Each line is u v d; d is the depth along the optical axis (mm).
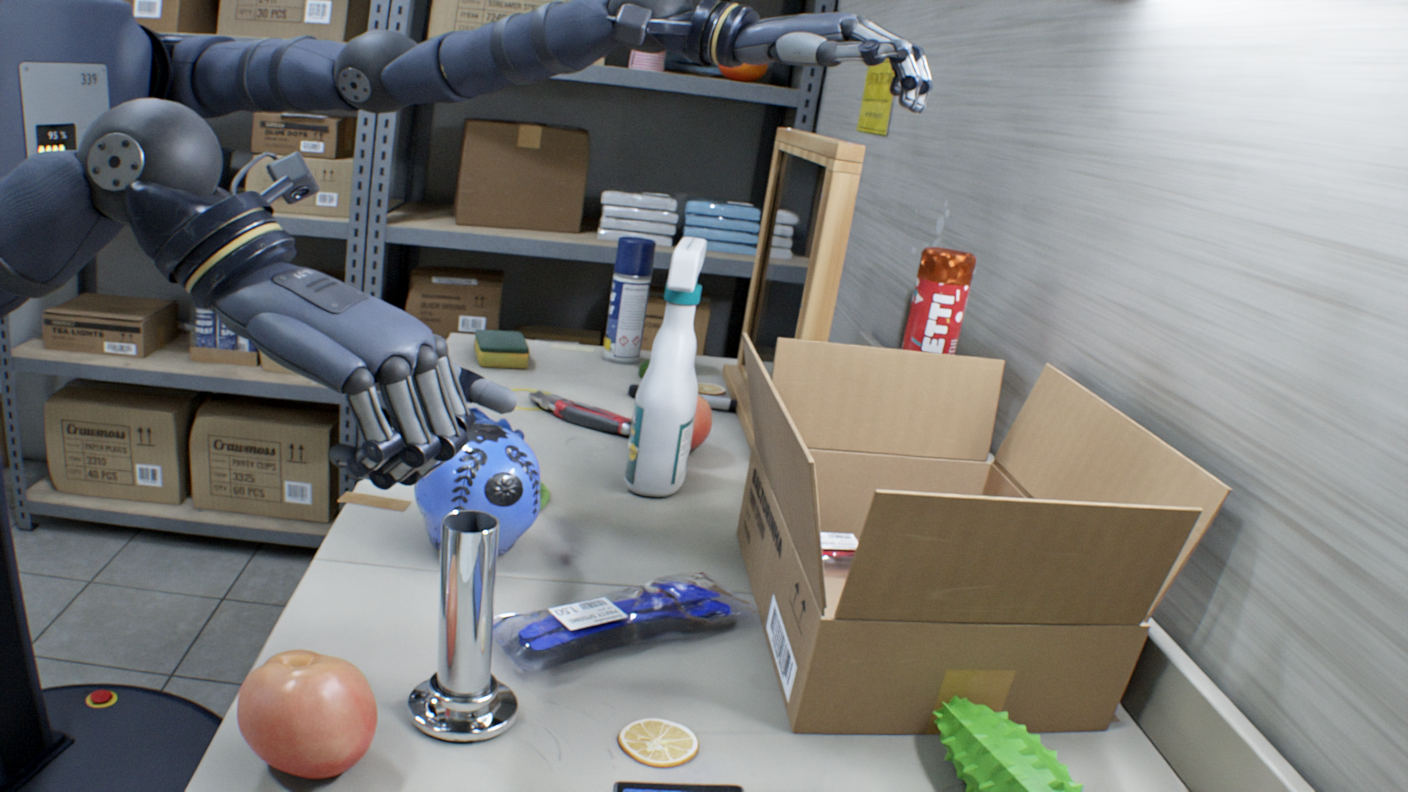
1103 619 612
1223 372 655
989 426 903
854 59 724
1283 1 604
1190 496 629
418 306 2180
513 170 2162
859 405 883
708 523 921
